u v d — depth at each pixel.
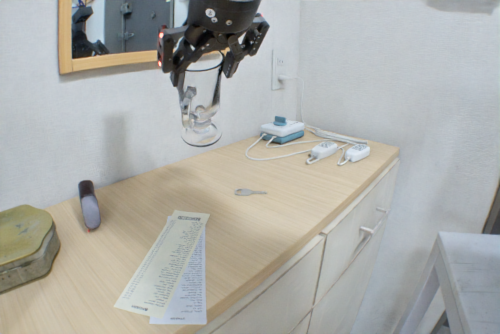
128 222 0.422
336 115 0.917
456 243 0.422
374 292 0.985
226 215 0.453
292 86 0.956
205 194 0.515
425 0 0.627
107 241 0.373
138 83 0.548
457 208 0.726
